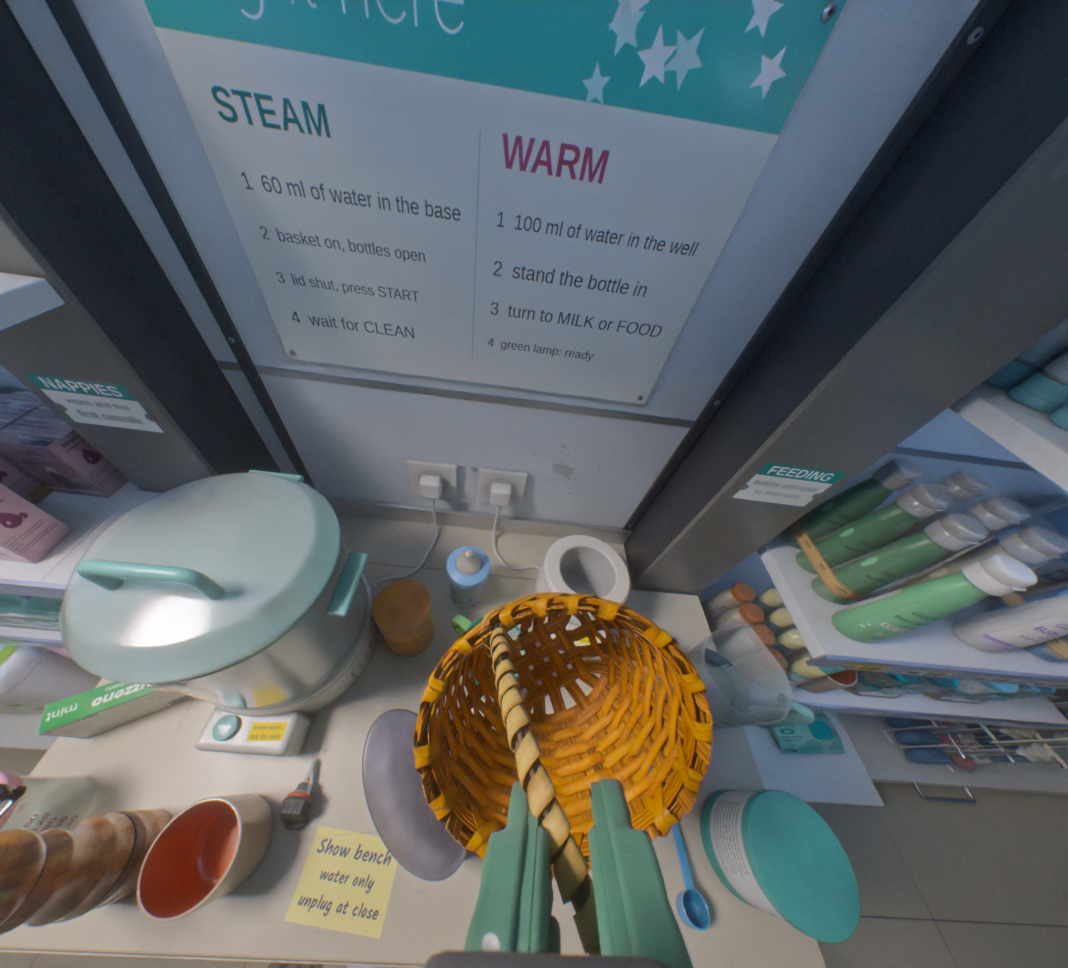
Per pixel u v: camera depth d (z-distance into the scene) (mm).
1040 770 1064
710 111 244
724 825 380
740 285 333
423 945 336
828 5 208
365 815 391
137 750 405
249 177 285
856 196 275
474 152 266
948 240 227
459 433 497
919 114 241
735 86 235
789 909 313
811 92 239
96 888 291
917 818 1167
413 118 254
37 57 246
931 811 1185
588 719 293
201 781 394
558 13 216
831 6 208
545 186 280
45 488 443
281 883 351
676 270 320
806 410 320
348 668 428
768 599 659
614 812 99
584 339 375
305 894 348
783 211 289
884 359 280
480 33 224
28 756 1024
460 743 248
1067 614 381
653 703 253
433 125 256
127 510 447
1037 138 192
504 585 598
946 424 442
